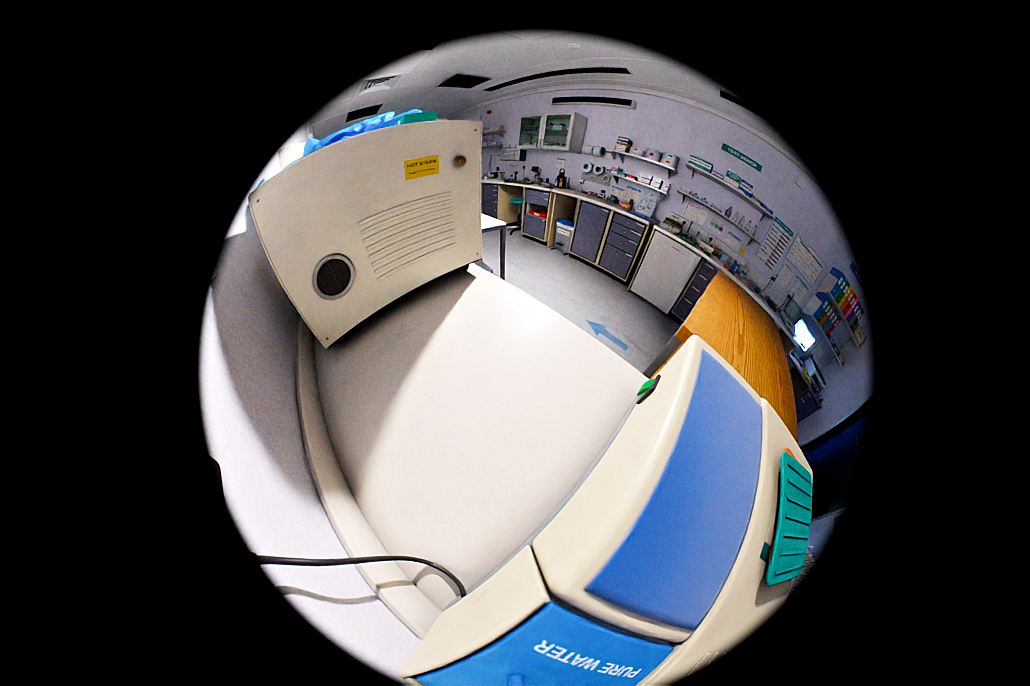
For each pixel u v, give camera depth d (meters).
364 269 0.267
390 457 0.232
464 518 0.207
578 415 0.308
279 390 0.138
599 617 0.053
